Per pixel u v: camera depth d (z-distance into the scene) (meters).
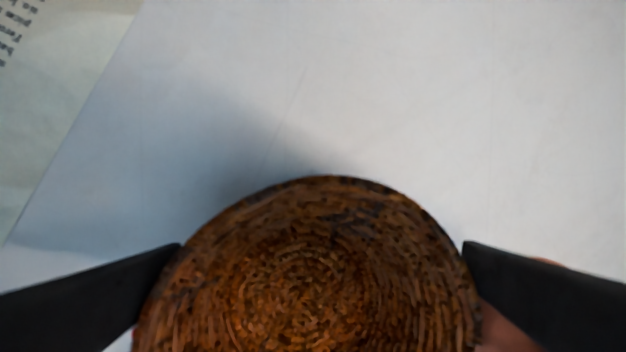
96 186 0.108
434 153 0.133
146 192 0.111
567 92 0.146
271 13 0.120
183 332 0.086
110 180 0.109
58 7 0.105
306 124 0.122
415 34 0.131
